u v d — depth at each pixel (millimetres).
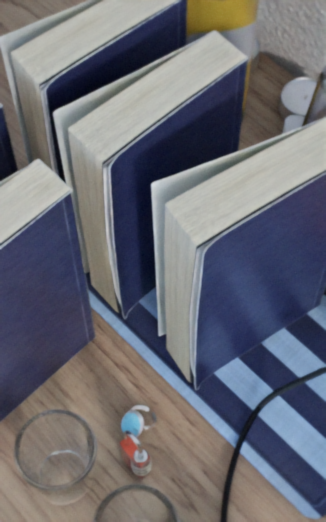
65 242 518
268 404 605
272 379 614
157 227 518
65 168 553
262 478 584
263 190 477
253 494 579
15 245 479
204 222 468
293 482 577
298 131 499
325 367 562
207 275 490
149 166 528
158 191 491
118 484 585
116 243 561
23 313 536
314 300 627
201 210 472
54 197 485
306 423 597
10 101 753
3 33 793
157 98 512
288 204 484
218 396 609
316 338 628
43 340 580
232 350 607
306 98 725
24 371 588
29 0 812
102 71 549
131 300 637
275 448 589
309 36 728
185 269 498
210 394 610
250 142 722
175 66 523
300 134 495
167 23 558
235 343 600
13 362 568
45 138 569
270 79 755
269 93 747
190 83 516
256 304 569
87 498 581
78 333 613
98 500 580
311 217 515
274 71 759
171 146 530
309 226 524
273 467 583
